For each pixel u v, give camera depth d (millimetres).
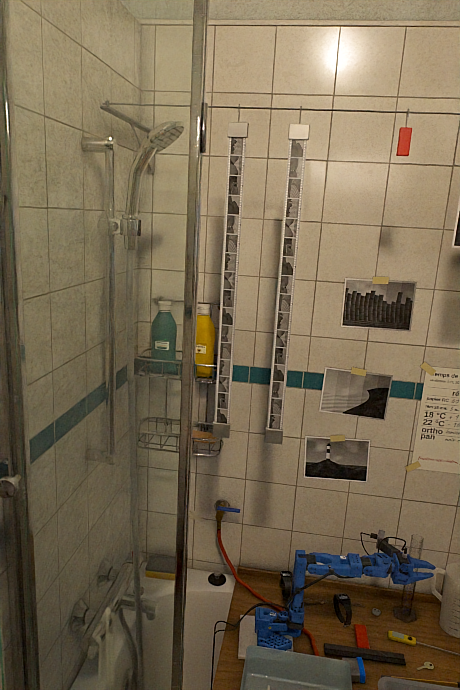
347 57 1228
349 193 1299
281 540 1562
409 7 1191
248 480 1531
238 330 1427
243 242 1368
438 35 1188
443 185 1261
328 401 1434
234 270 1088
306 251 1349
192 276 695
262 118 1289
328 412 1441
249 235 1361
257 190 1331
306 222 1331
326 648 1319
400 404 1406
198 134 651
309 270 1359
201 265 1400
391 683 1175
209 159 1331
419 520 1478
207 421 1506
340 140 1273
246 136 1018
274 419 1153
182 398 738
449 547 1483
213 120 1307
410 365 1377
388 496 1475
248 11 1244
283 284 1079
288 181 1029
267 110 1282
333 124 1267
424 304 1335
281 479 1514
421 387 1386
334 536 1531
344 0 1208
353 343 1387
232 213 1061
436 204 1274
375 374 1396
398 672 1273
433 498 1456
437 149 1245
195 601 1544
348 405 1428
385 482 1466
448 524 1467
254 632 1357
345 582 1548
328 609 1466
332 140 1276
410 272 1321
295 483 1510
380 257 1324
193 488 1566
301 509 1527
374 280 1337
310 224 1331
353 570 1253
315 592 1530
